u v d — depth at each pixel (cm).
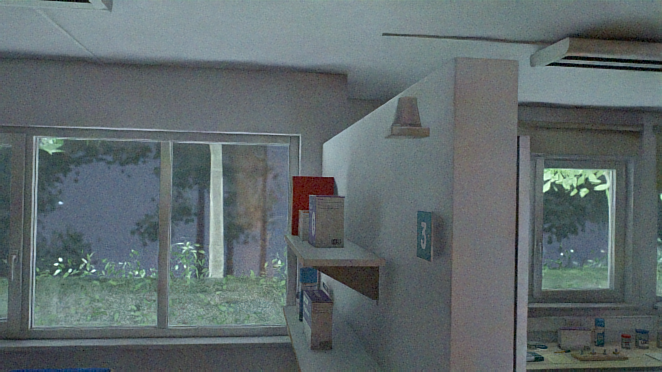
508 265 112.4
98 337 310.3
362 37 244.2
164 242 315.4
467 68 111.6
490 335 111.8
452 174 111.3
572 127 420.3
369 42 252.1
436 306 118.9
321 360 163.9
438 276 118.1
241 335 320.8
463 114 111.4
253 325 324.6
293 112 317.1
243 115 313.4
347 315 226.1
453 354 110.7
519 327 114.1
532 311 420.1
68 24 233.9
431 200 123.8
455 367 110.8
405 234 144.0
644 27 221.7
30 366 297.5
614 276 436.0
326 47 262.3
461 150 111.3
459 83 111.3
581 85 338.6
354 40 249.3
